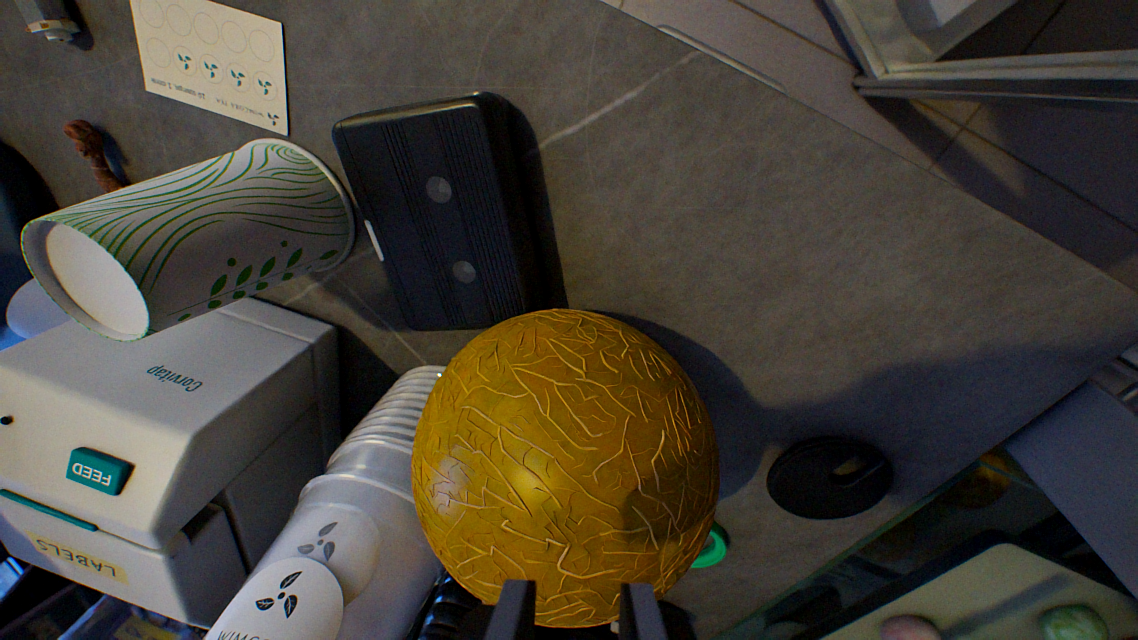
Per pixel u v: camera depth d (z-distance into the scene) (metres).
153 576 0.204
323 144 0.222
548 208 0.222
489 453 0.153
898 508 0.295
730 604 0.391
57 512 0.186
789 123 0.185
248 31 0.197
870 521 0.306
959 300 0.213
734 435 0.283
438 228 0.205
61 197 0.267
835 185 0.195
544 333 0.185
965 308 0.215
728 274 0.226
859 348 0.236
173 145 0.235
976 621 0.369
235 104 0.217
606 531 0.143
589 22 0.177
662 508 0.150
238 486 0.231
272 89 0.210
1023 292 0.206
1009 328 0.216
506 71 0.192
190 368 0.218
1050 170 0.916
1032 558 0.317
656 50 0.179
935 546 0.600
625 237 0.224
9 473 0.180
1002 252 0.198
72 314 0.163
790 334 0.238
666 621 0.084
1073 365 0.221
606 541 0.144
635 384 0.167
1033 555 0.315
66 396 0.187
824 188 0.197
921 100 0.892
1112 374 0.456
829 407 0.260
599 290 0.243
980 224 0.193
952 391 0.241
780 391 0.259
